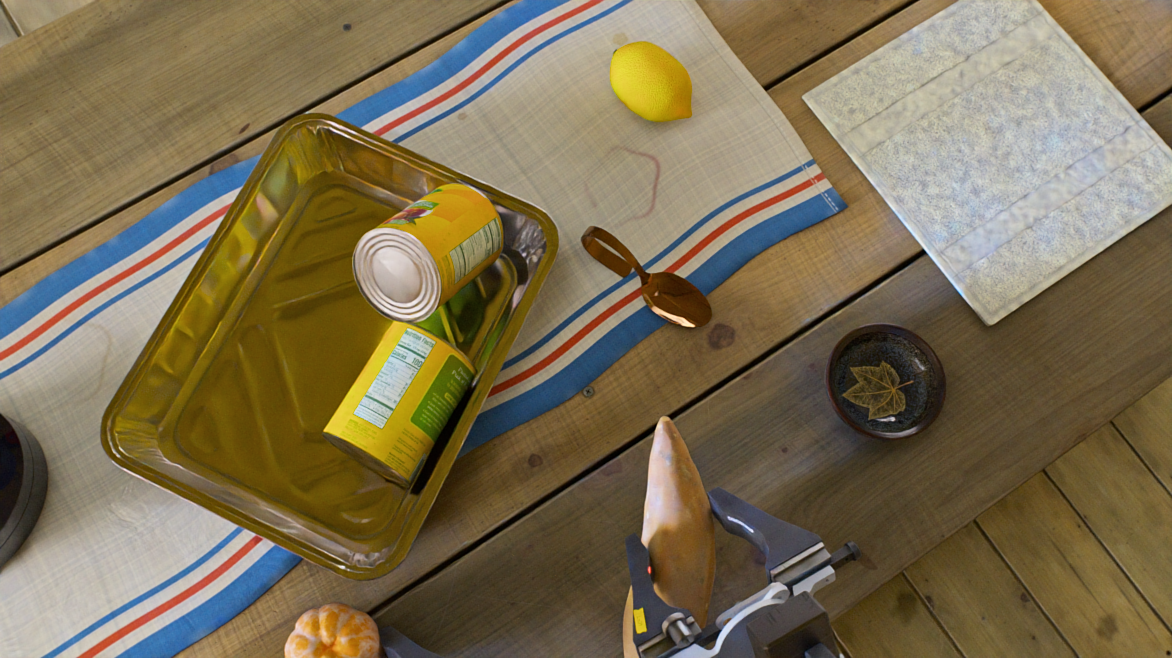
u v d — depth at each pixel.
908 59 1.000
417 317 0.826
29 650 0.816
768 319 0.920
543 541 0.855
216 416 0.873
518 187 0.950
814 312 0.923
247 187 0.878
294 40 0.989
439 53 0.990
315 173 0.941
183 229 0.926
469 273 0.845
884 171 0.963
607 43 0.998
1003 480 0.883
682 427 0.888
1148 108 1.001
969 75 0.997
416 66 0.985
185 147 0.952
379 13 1.001
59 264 0.914
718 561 0.855
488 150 0.960
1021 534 1.636
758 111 0.980
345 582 0.840
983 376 0.910
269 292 0.908
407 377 0.810
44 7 1.866
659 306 0.916
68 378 0.883
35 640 0.818
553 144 0.964
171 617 0.826
